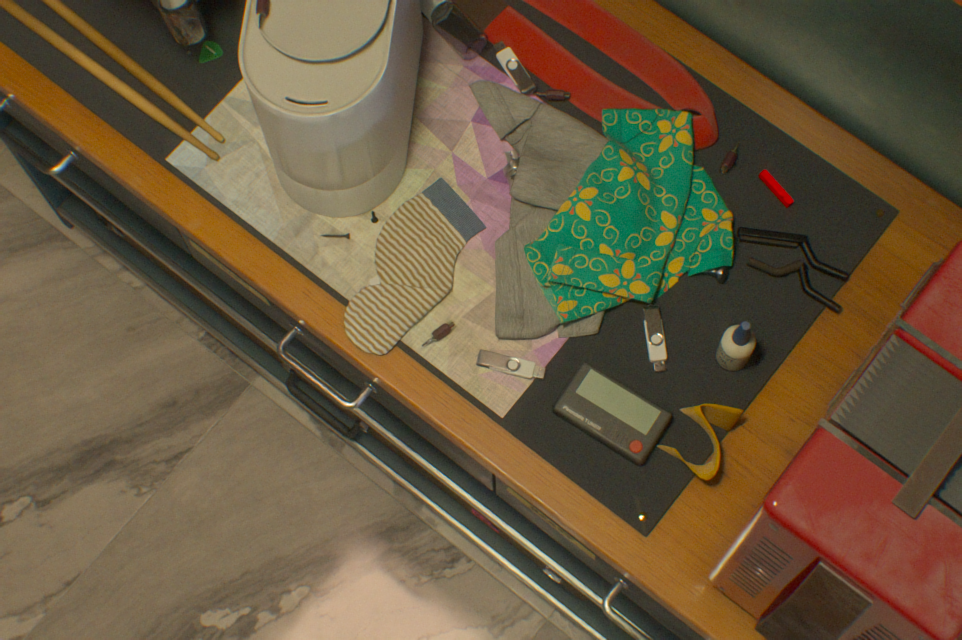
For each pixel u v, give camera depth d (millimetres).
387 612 2321
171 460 2400
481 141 1693
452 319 1625
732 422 1571
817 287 1635
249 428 2417
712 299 1631
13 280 2501
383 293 1621
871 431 1215
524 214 1651
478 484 2008
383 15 1456
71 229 2531
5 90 1730
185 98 1714
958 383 1229
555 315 1609
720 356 1583
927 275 1280
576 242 1626
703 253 1628
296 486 2386
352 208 1643
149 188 1682
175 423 2420
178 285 2401
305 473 2392
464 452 1638
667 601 1531
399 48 1531
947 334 1232
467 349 1613
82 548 2355
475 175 1680
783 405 1597
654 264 1626
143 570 2344
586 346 1615
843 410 1220
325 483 2387
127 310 2483
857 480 1193
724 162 1672
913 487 1186
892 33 1510
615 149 1650
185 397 2434
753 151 1688
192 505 2377
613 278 1607
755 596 1436
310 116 1431
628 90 1714
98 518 2371
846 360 1612
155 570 2344
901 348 1234
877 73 1584
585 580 1966
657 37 1740
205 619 2319
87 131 1705
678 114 1681
